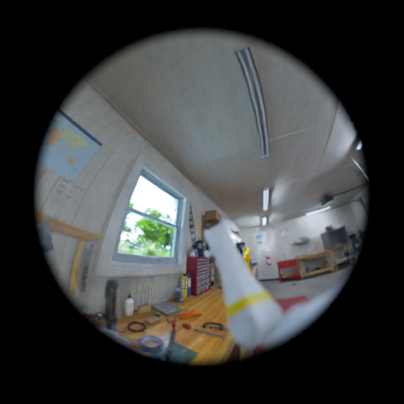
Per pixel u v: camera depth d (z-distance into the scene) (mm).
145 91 697
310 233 3418
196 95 774
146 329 332
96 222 530
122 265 587
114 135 745
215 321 479
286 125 923
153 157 1166
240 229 5296
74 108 393
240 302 154
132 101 751
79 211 446
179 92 744
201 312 605
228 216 3521
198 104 848
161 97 769
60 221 322
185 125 1041
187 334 346
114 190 696
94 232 501
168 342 268
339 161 1144
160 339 266
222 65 538
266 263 3918
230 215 3453
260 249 4349
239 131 1081
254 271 2151
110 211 636
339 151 983
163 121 986
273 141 1131
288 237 3914
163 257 1014
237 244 3359
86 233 444
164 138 1171
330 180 1636
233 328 129
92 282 378
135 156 937
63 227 331
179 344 261
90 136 545
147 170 1075
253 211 3145
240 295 169
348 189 1857
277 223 4463
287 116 832
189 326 401
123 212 720
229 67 547
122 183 770
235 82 653
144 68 518
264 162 1458
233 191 2182
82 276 343
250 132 1077
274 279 3404
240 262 251
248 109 855
